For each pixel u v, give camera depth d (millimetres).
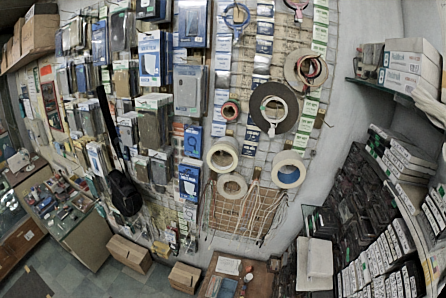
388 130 310
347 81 411
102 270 1326
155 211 1019
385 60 201
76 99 862
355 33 328
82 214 1180
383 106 372
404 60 135
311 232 465
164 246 1219
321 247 392
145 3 406
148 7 410
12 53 735
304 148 546
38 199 1184
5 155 1912
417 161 156
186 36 471
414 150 184
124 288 1197
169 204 969
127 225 1203
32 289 768
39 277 951
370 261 198
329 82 441
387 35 259
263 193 710
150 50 493
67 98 859
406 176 186
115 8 456
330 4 323
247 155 638
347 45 361
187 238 1043
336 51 379
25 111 1385
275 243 828
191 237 1020
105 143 945
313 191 619
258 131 583
